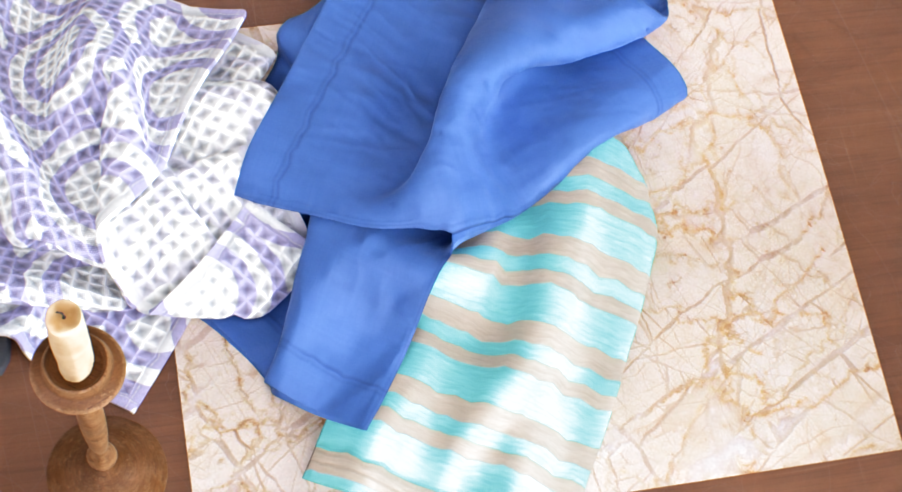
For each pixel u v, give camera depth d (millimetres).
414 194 900
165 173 916
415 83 973
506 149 945
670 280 948
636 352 928
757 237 963
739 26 1023
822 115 1002
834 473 908
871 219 975
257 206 924
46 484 874
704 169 979
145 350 906
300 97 946
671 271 950
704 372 926
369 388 885
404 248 898
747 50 1016
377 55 971
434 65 981
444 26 990
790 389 925
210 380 904
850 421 920
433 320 910
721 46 1016
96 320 911
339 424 880
